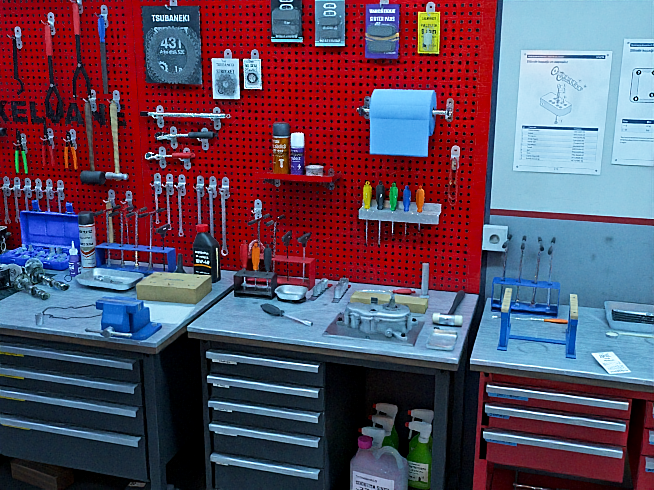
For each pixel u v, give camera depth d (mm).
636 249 2688
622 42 2532
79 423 2611
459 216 2840
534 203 2749
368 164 2853
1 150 3310
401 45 2707
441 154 2800
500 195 2777
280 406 2547
